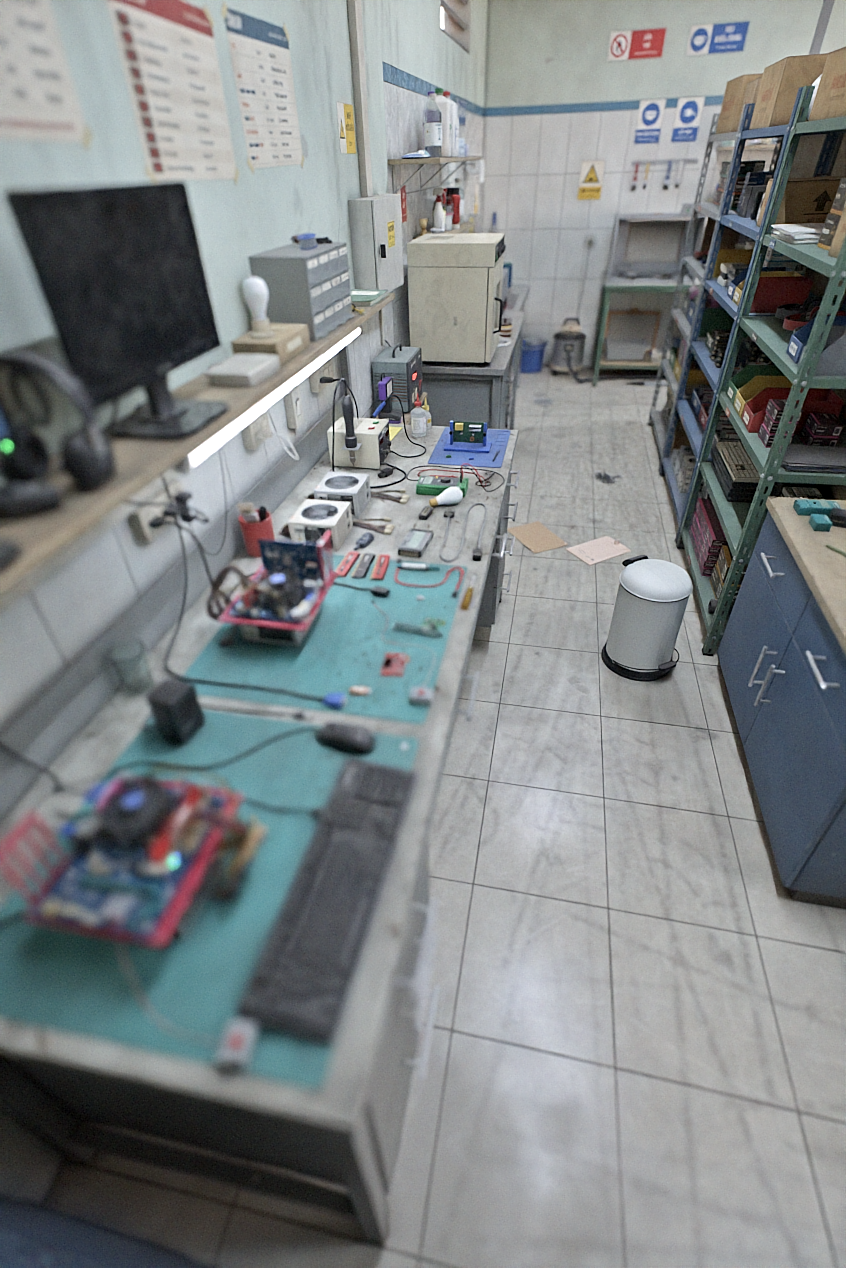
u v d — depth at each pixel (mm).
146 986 847
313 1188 1211
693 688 2530
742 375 2849
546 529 3642
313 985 823
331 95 2176
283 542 1409
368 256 2525
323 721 1241
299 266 1614
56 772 1151
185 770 942
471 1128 1402
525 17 4998
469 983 1641
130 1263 969
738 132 3180
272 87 1768
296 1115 736
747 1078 1470
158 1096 1070
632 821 2029
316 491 1923
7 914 934
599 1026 1557
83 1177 1356
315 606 1403
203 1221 1295
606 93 5165
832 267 1851
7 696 1080
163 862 881
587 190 5558
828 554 1852
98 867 872
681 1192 1316
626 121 5242
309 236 1717
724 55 4913
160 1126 1210
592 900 1817
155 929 816
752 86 3237
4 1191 1218
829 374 1994
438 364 3379
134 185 1021
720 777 2167
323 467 2288
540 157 5488
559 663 2671
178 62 1362
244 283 1455
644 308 6017
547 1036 1542
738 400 2690
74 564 1199
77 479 921
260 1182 1220
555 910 1794
